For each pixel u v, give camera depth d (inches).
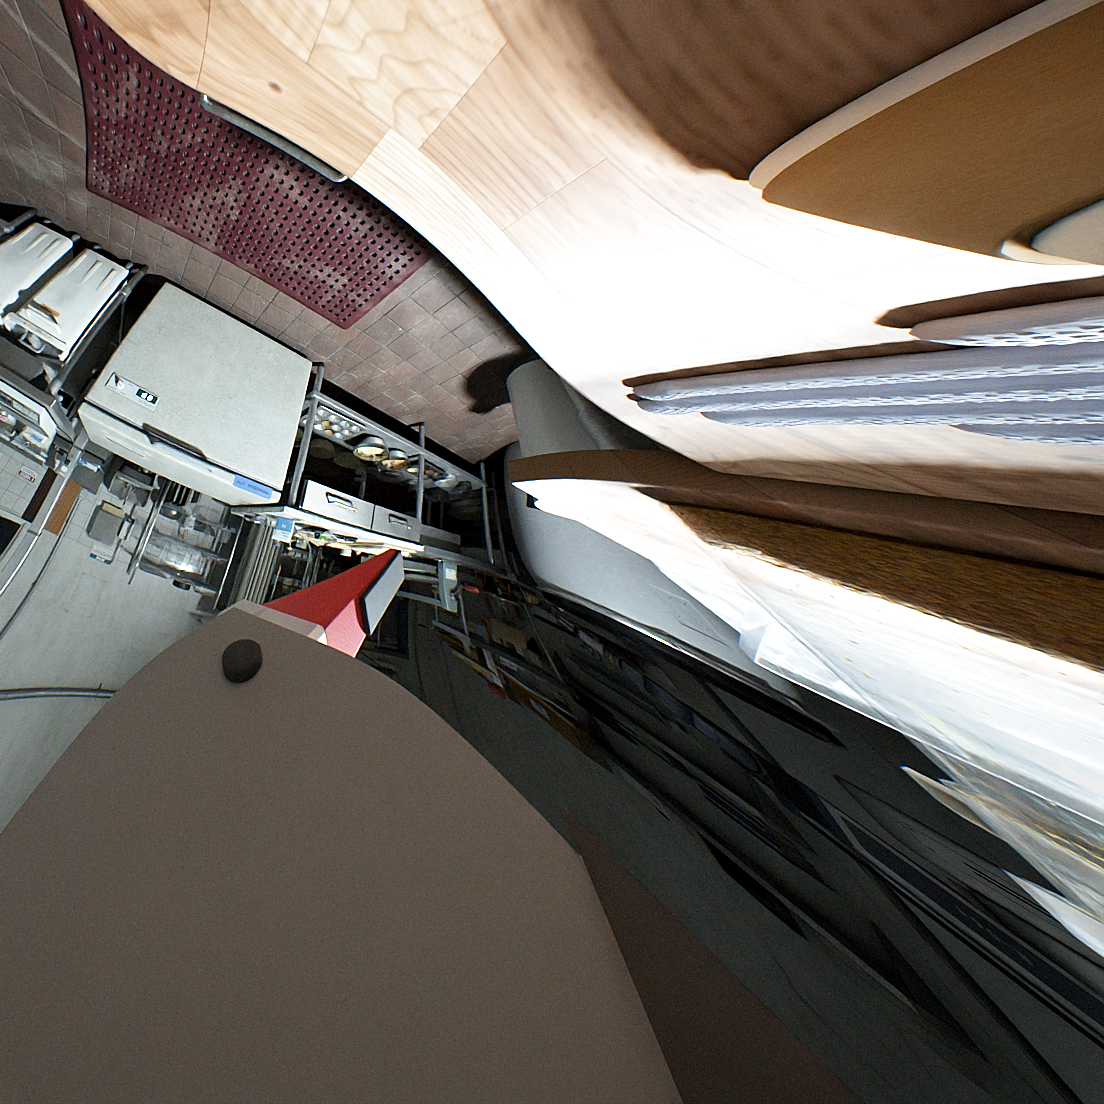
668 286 6.42
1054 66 3.90
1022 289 6.13
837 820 51.96
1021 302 6.26
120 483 116.77
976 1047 84.61
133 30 5.36
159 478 126.21
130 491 117.15
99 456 98.11
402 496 134.01
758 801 91.00
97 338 58.13
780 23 4.27
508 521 85.17
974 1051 83.92
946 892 50.64
